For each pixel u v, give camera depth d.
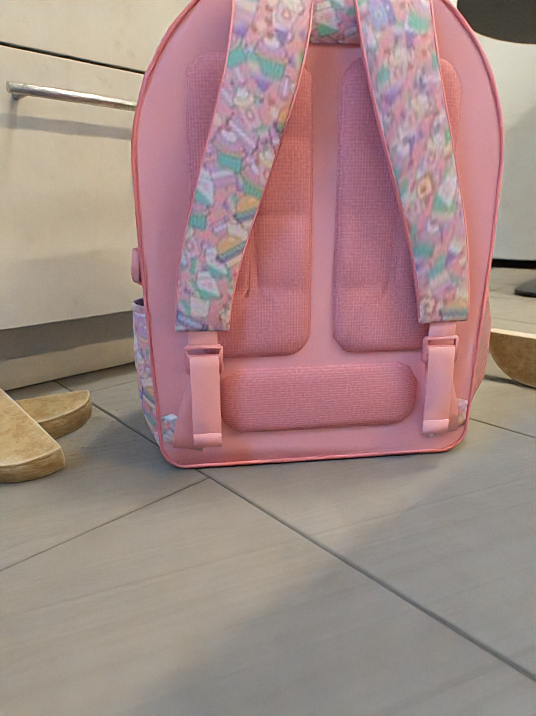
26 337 0.678
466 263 0.413
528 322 1.076
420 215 0.393
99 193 0.642
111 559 0.342
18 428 0.463
